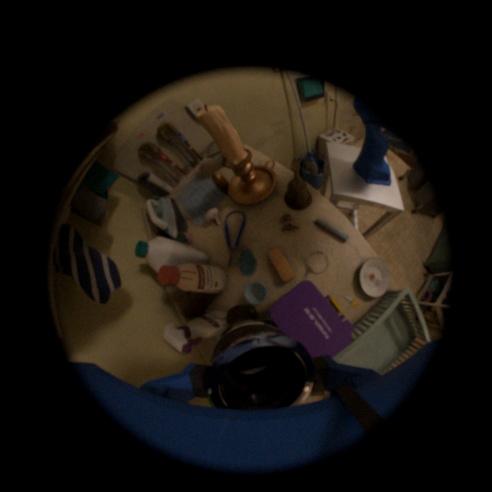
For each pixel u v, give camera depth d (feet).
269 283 1.478
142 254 1.036
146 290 1.279
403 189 2.926
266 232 1.538
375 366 0.961
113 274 0.621
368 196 1.451
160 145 1.463
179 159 1.917
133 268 1.273
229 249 1.667
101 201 0.689
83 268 0.430
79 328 0.450
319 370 0.195
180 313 1.439
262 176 1.562
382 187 1.356
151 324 1.084
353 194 1.536
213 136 0.792
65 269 0.318
